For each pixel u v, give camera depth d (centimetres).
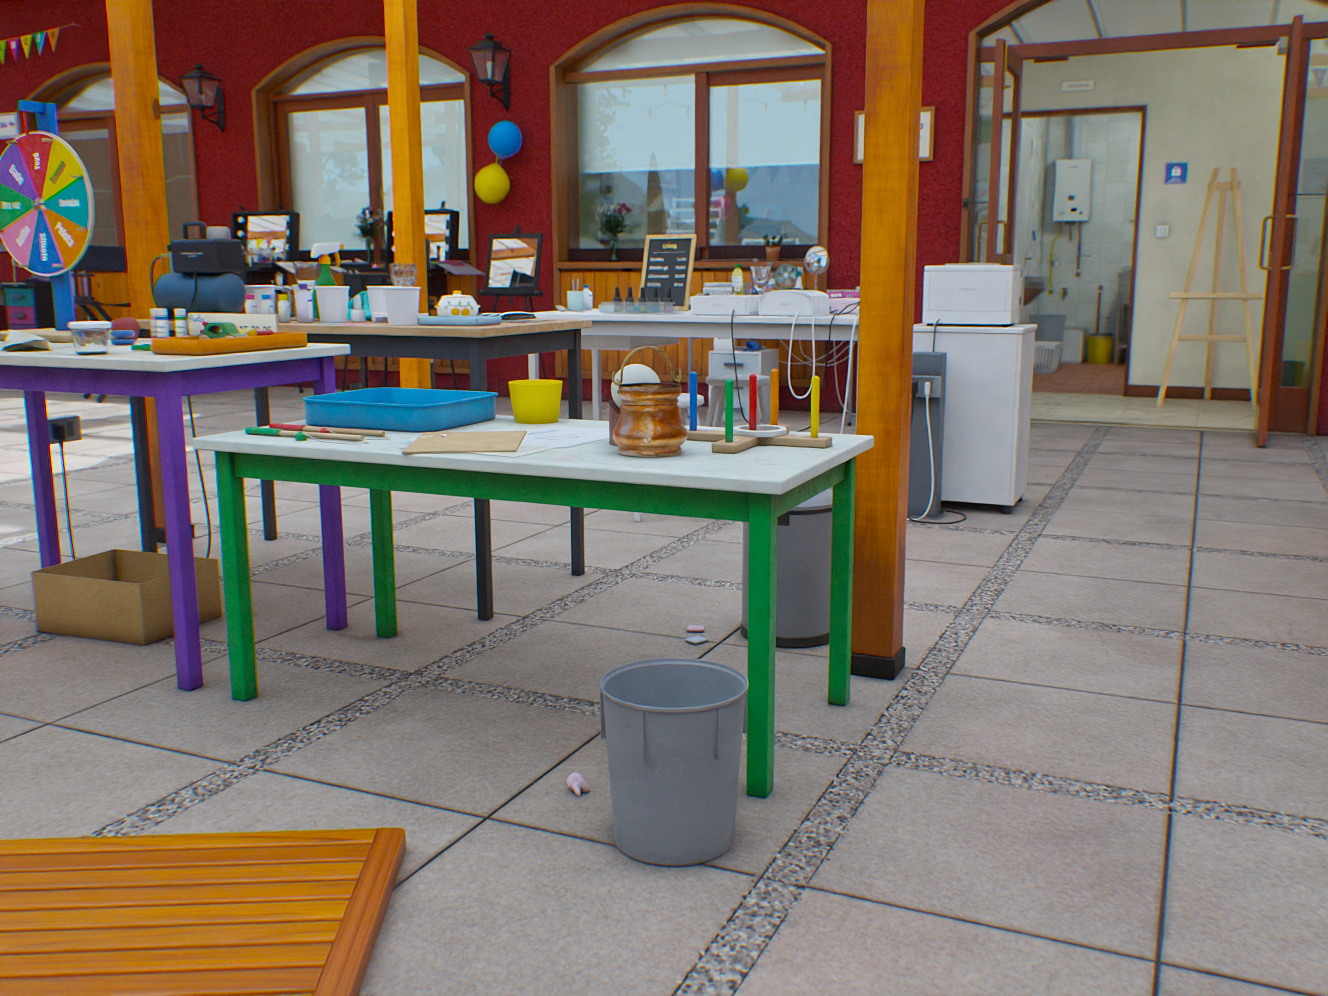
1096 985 156.3
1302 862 188.7
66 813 206.6
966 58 718.8
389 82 514.1
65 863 182.5
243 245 934.5
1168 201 853.8
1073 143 1205.1
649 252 527.1
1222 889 180.5
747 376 546.1
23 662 286.8
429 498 493.1
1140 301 872.2
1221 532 426.5
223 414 785.9
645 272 526.8
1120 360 1230.2
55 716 251.9
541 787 216.5
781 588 294.2
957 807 208.3
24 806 209.4
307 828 200.9
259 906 170.0
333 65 946.0
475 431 254.6
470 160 867.6
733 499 205.9
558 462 216.3
